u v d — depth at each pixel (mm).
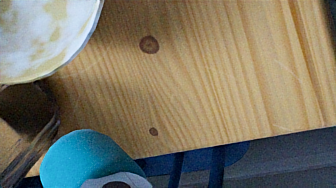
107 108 443
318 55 387
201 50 405
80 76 437
